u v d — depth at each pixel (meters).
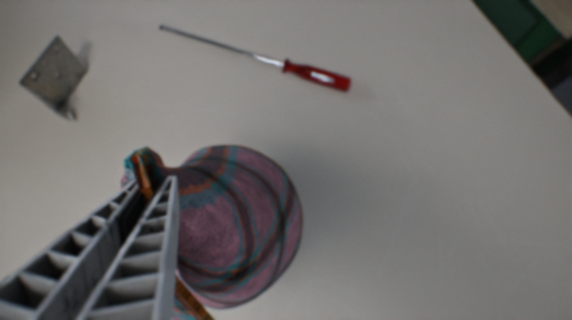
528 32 0.858
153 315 0.090
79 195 0.597
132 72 0.655
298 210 0.410
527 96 0.659
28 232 0.580
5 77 0.647
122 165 0.611
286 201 0.365
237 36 0.678
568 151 0.634
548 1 0.741
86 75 0.652
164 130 0.628
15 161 0.609
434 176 0.617
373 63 0.669
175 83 0.651
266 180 0.336
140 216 0.133
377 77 0.662
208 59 0.664
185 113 0.637
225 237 0.215
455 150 0.630
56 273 0.113
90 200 0.595
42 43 0.666
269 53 0.670
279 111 0.641
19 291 0.103
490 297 0.570
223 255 0.227
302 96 0.650
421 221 0.598
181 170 0.203
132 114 0.635
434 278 0.575
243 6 0.694
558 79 1.572
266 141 0.627
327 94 0.652
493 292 0.572
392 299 0.566
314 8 0.696
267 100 0.646
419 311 0.562
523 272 0.580
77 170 0.607
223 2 0.696
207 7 0.692
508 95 0.659
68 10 0.685
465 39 0.686
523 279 0.578
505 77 0.668
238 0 0.698
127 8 0.688
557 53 1.441
